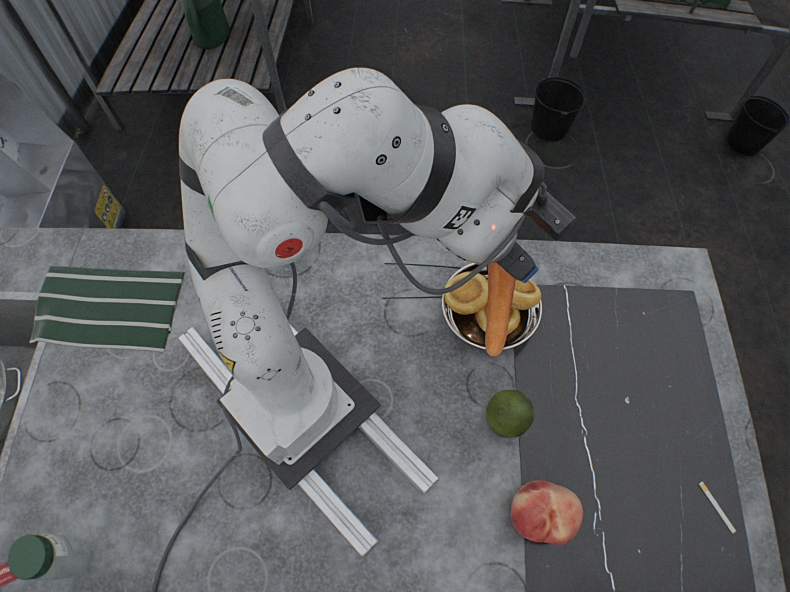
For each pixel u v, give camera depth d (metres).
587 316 0.842
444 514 0.699
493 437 0.750
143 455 0.731
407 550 0.677
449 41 2.555
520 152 0.435
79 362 0.799
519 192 0.477
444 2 2.726
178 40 2.166
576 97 2.144
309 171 0.310
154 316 0.836
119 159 2.170
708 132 2.277
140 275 0.874
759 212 2.058
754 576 0.653
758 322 1.812
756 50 2.607
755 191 2.113
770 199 2.093
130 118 2.293
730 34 2.668
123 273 0.876
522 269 0.611
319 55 2.496
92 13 2.241
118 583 0.647
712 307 0.854
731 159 2.199
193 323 0.834
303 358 0.581
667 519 0.691
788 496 1.515
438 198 0.390
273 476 0.721
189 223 0.480
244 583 0.654
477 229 0.489
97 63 2.332
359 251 0.902
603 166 2.159
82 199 1.715
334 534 0.686
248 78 2.033
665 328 0.832
